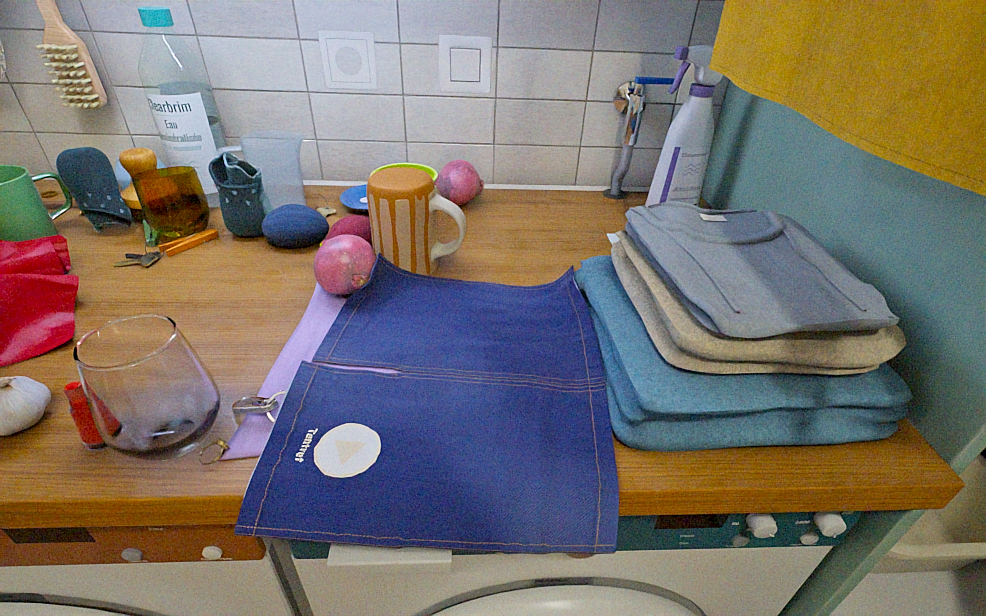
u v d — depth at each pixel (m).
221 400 0.475
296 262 0.680
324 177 0.893
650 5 0.761
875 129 0.317
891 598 0.828
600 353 0.537
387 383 0.495
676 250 0.494
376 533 0.387
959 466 0.451
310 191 0.870
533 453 0.435
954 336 0.446
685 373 0.439
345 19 0.753
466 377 0.507
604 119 0.857
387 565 0.493
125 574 0.536
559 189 0.921
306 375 0.480
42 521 0.401
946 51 0.271
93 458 0.418
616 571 0.583
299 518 0.387
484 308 0.604
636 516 0.511
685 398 0.419
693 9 0.767
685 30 0.784
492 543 0.392
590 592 0.578
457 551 0.533
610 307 0.527
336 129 0.845
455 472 0.415
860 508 0.447
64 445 0.427
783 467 0.439
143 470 0.411
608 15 0.767
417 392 0.487
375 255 0.657
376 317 0.583
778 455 0.450
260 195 0.699
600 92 0.831
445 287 0.637
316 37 0.765
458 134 0.860
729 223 0.549
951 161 0.276
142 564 0.526
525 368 0.521
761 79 0.431
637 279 0.516
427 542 0.389
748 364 0.434
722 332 0.404
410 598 0.597
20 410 0.421
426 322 0.577
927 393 0.472
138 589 0.555
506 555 0.550
